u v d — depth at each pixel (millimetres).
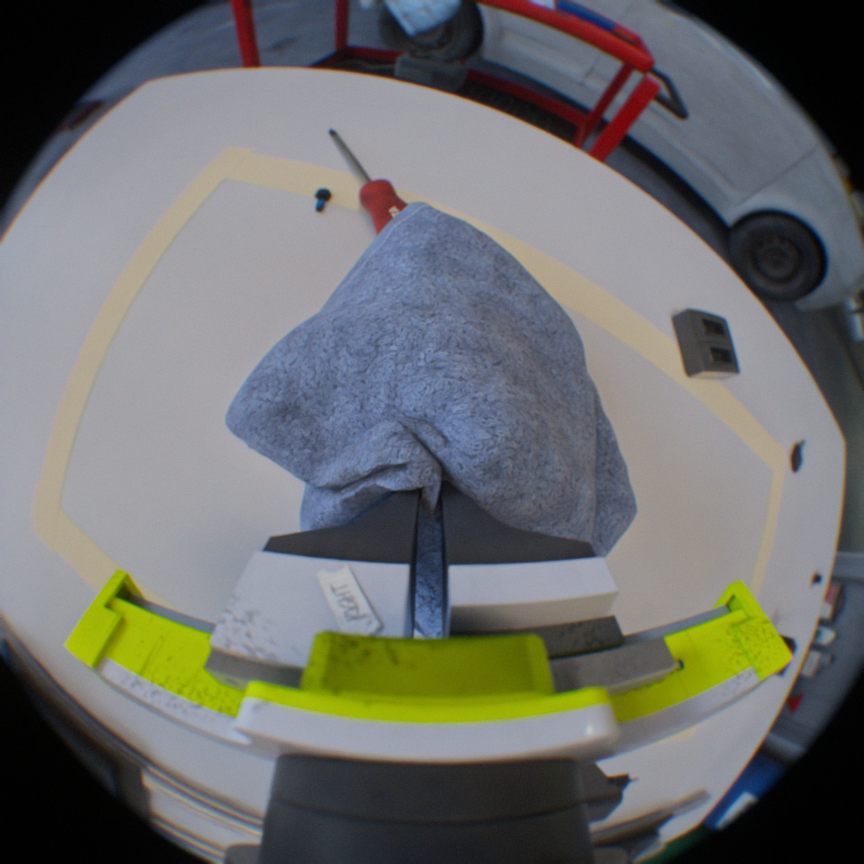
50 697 74
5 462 117
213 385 169
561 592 62
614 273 230
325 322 143
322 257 190
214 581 155
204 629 60
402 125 219
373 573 67
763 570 232
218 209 181
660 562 205
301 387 141
